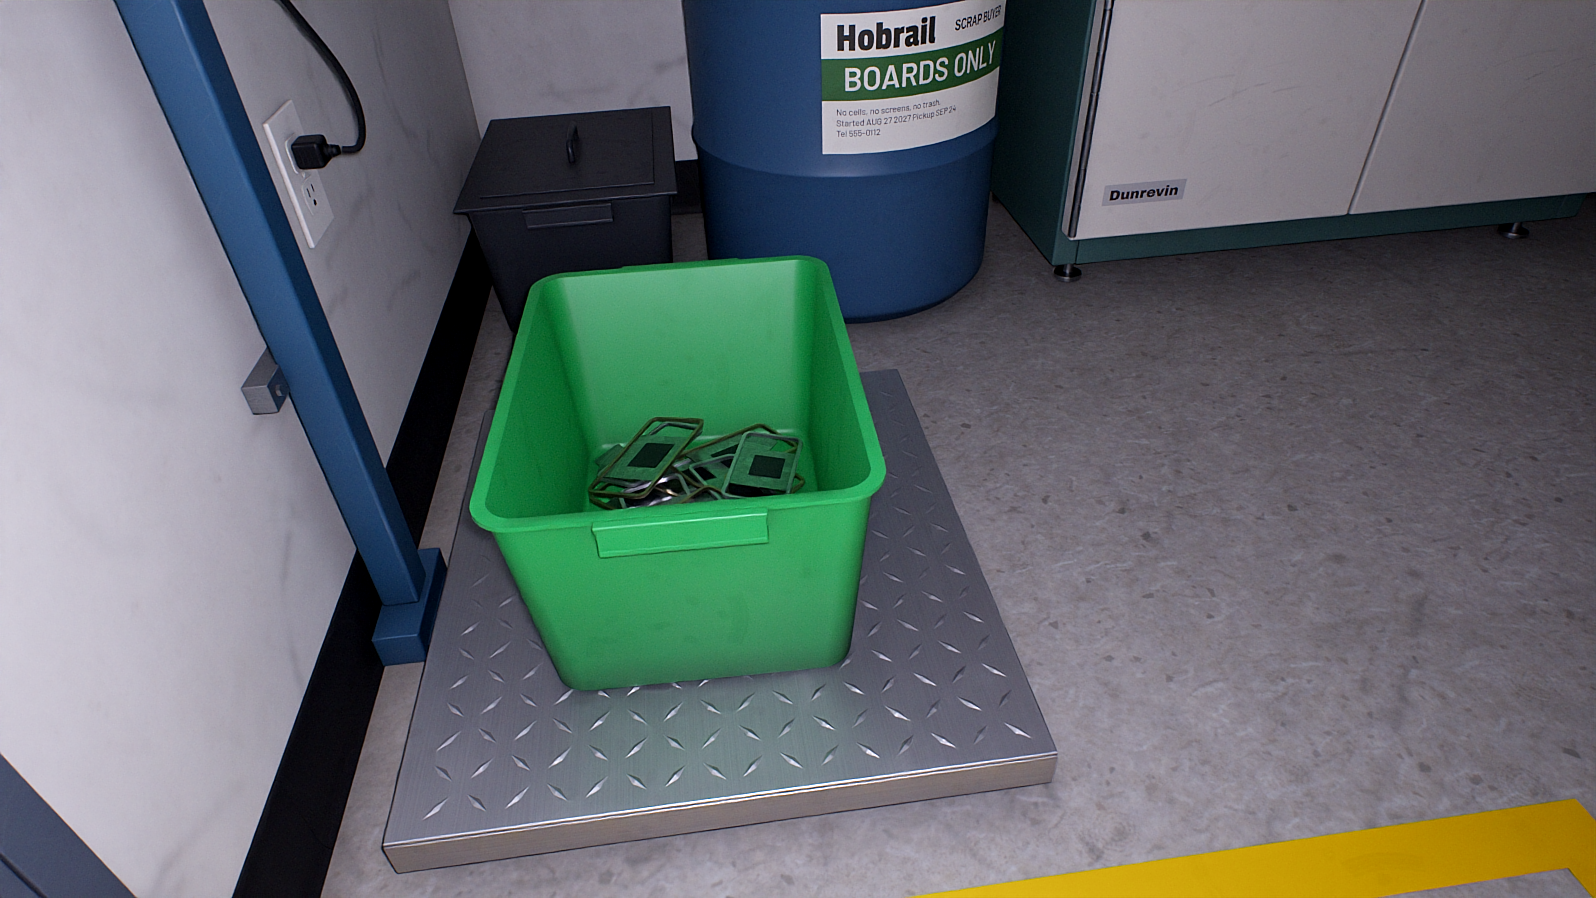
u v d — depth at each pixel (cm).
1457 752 76.6
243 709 64.3
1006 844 71.7
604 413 100.7
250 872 62.4
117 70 57.7
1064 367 125.6
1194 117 124.2
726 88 122.0
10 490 45.3
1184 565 95.0
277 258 66.1
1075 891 68.6
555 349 92.5
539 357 85.6
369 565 84.2
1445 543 96.1
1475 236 152.6
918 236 129.3
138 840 51.9
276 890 65.5
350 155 96.6
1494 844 70.2
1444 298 136.7
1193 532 98.8
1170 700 81.8
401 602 87.5
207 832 58.6
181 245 62.8
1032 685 83.7
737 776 69.9
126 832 51.0
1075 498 104.0
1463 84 126.3
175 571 58.1
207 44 58.9
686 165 167.5
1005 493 105.1
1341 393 118.3
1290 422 113.8
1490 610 88.6
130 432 55.1
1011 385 122.6
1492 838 70.6
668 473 94.7
